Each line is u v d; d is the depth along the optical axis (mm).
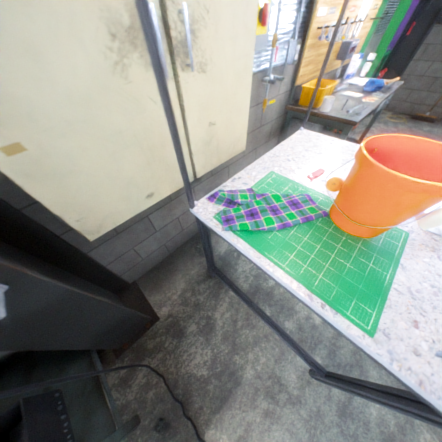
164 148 726
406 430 869
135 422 898
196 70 640
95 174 594
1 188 589
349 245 580
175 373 1051
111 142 574
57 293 564
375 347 406
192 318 1239
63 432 750
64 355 971
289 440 866
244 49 733
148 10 303
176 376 1042
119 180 665
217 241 1654
